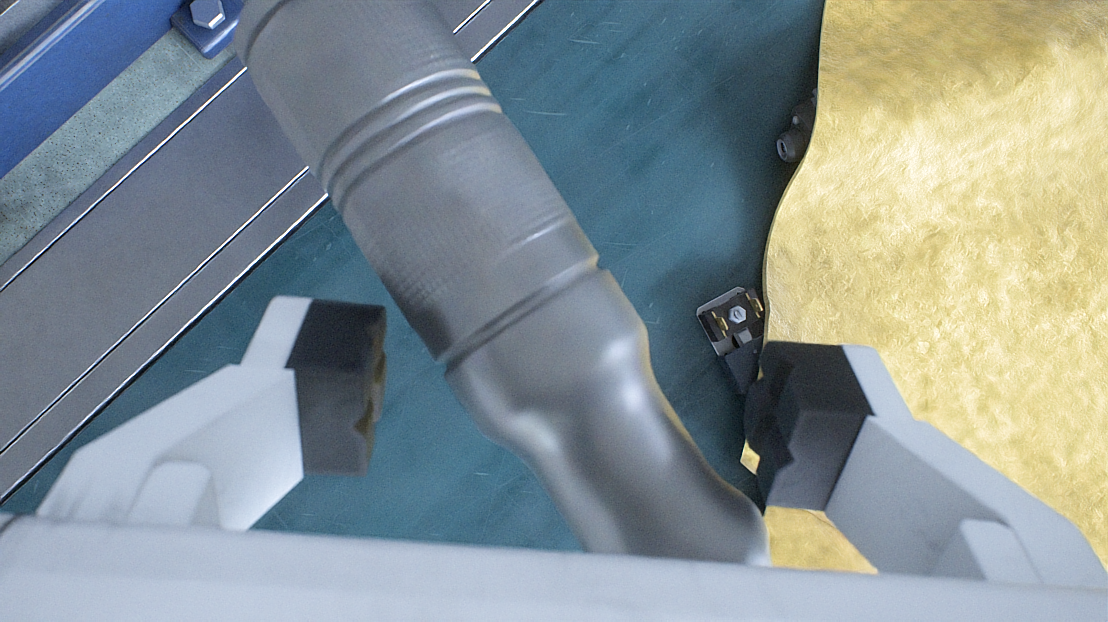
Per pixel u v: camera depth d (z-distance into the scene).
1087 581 0.082
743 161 0.396
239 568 0.064
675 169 0.393
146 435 0.085
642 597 0.066
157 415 0.088
